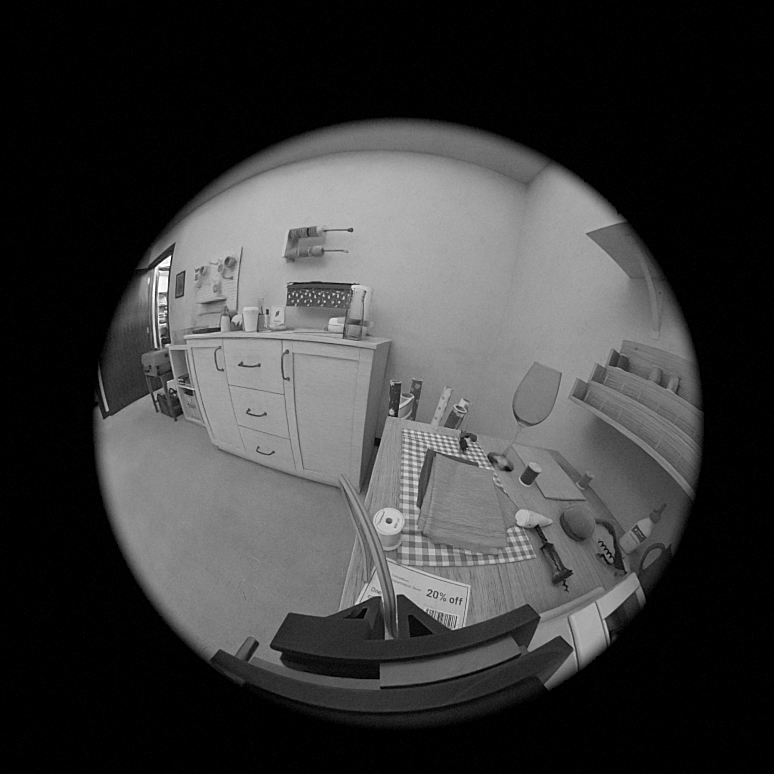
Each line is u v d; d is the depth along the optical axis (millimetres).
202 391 799
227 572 463
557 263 469
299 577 583
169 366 951
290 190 566
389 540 163
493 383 1077
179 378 983
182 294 862
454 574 158
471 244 799
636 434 186
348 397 773
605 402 273
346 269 933
